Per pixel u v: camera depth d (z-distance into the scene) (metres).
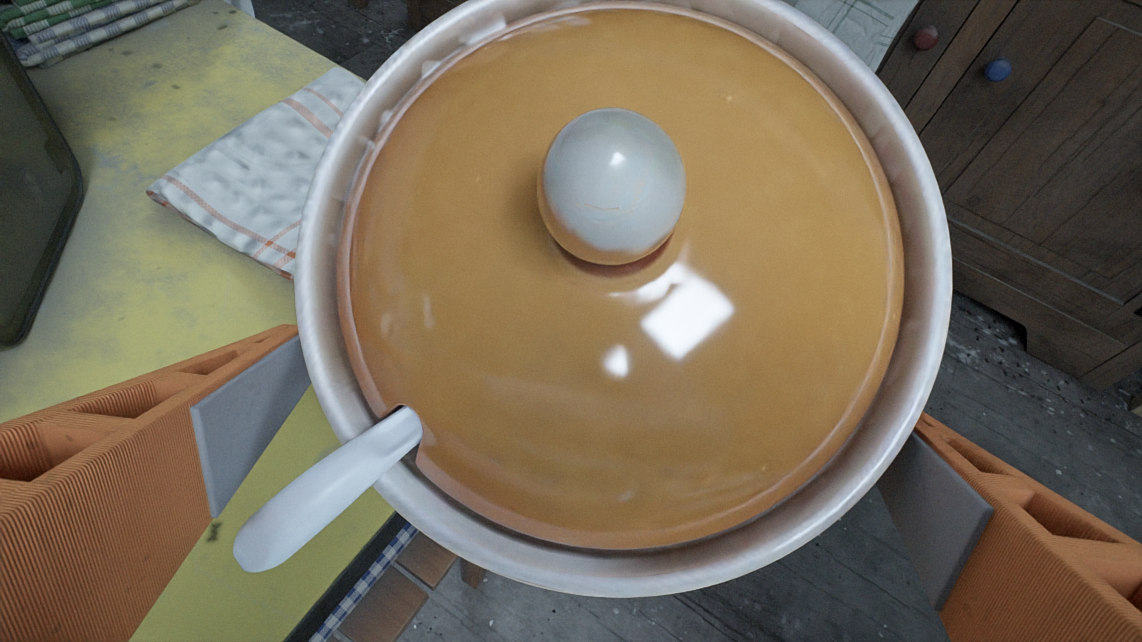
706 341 0.079
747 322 0.079
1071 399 1.225
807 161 0.085
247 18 0.373
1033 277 1.169
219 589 0.198
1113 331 1.154
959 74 1.022
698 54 0.089
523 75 0.089
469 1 0.102
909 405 0.086
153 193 0.280
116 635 0.066
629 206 0.060
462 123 0.088
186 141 0.308
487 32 0.105
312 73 0.352
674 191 0.062
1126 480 1.134
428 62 0.103
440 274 0.084
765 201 0.081
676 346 0.078
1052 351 1.247
